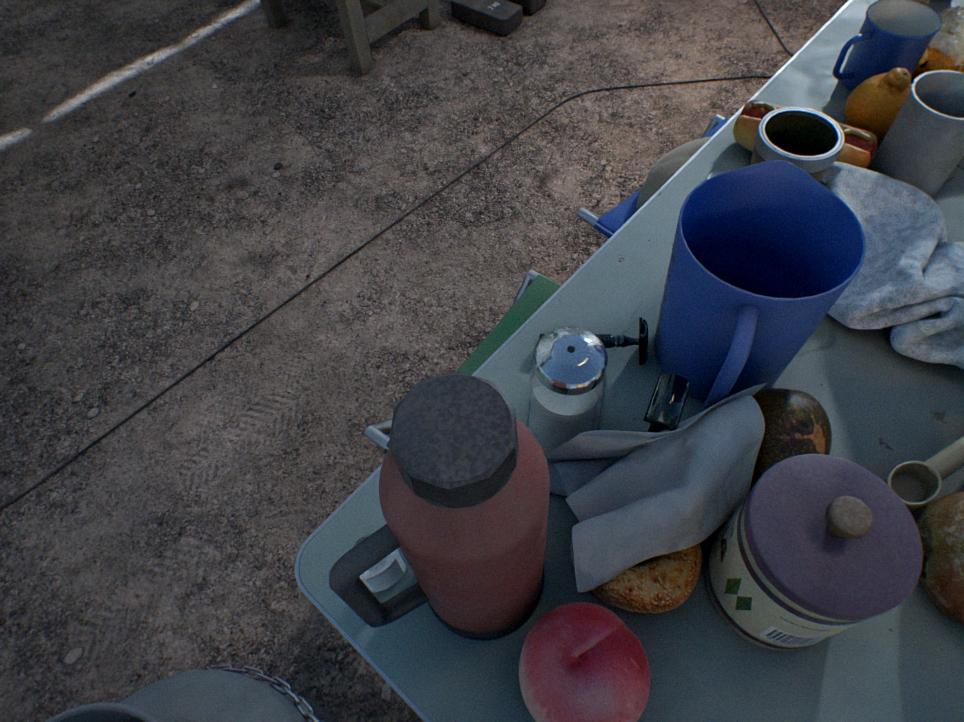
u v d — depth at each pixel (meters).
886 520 0.397
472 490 0.290
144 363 1.500
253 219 1.739
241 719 0.716
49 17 2.353
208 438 1.385
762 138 0.625
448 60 2.091
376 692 1.105
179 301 1.597
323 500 1.298
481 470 0.285
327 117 1.961
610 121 1.888
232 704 0.730
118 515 1.301
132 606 1.203
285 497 1.305
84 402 1.450
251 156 1.880
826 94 0.825
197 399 1.440
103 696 1.122
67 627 1.188
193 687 0.746
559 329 0.490
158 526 1.285
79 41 2.257
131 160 1.896
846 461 0.422
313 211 1.745
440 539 0.317
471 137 1.879
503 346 0.640
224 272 1.641
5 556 1.266
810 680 0.469
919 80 0.664
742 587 0.435
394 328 1.520
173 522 1.288
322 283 1.606
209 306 1.583
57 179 1.866
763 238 0.572
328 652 1.143
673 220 0.720
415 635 0.498
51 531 1.290
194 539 1.266
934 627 0.484
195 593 1.210
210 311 1.575
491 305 1.543
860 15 0.915
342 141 1.897
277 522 1.277
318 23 2.246
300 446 1.365
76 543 1.274
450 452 0.290
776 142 0.674
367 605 0.384
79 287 1.637
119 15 2.337
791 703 0.461
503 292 1.563
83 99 2.069
